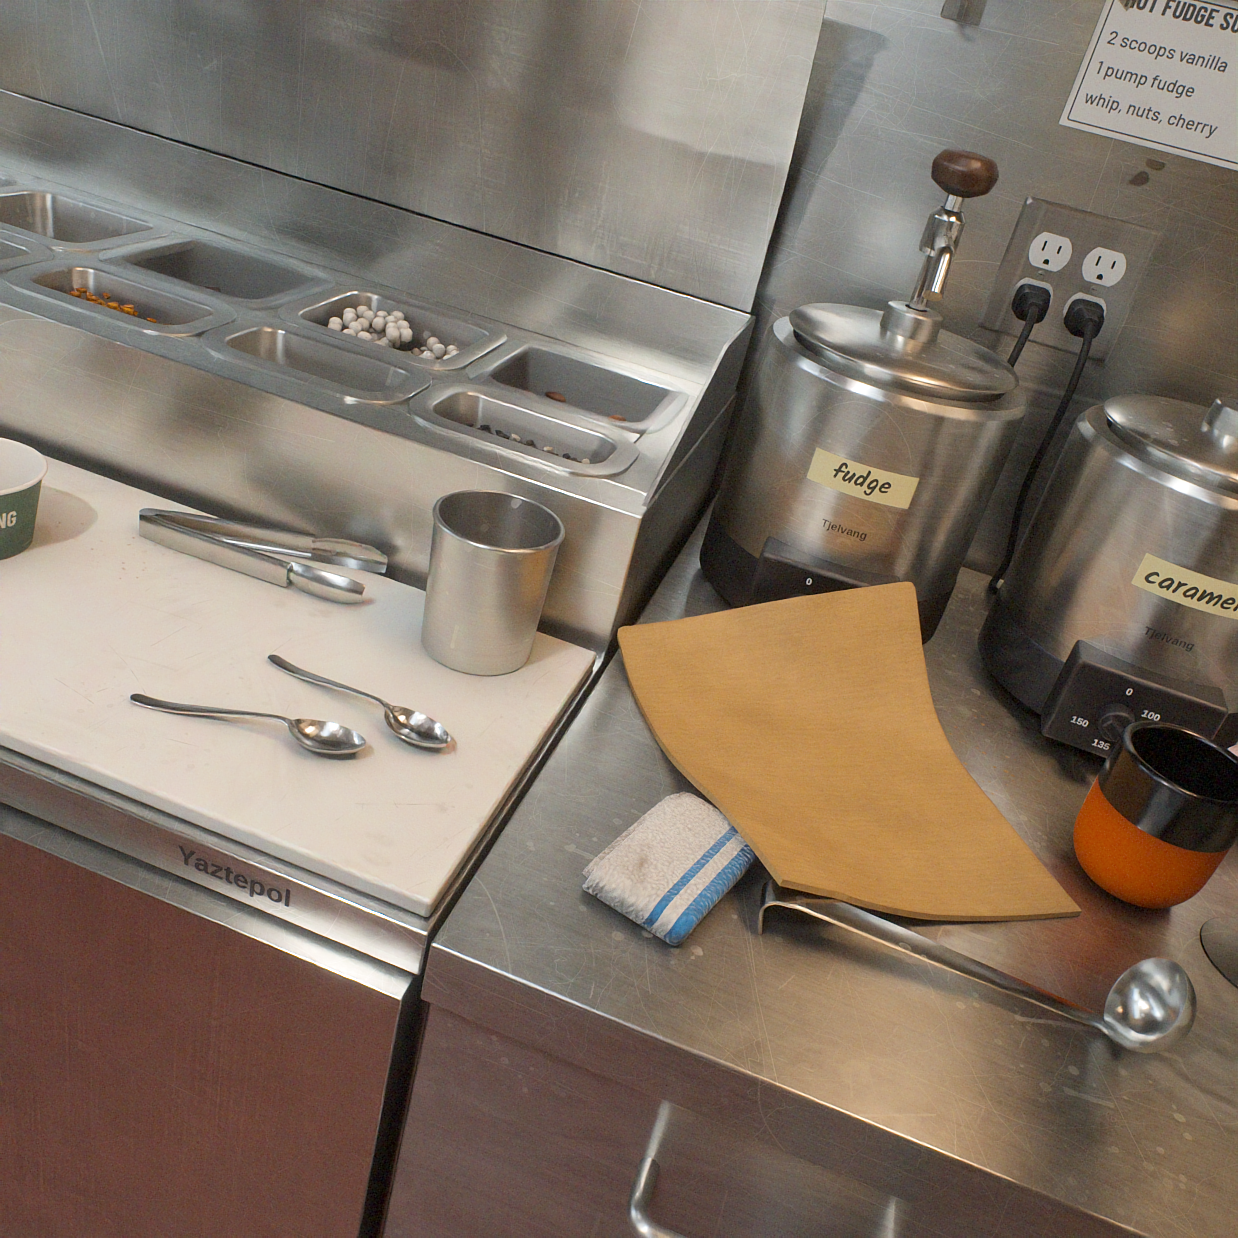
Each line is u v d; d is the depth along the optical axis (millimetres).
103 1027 664
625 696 773
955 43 928
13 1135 746
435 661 761
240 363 854
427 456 805
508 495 775
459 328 1062
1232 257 935
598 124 981
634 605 884
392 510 833
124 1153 715
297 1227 694
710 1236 599
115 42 1083
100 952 634
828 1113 520
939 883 665
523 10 932
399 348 1084
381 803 629
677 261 1021
